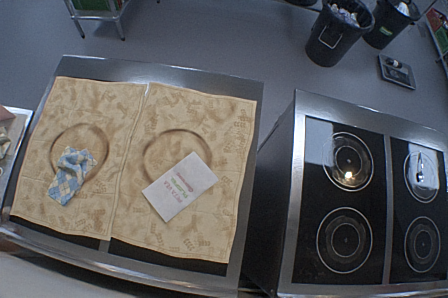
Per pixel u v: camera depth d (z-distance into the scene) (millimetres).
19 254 810
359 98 2088
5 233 686
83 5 1769
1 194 750
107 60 959
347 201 845
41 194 768
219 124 900
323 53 1997
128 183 809
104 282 839
